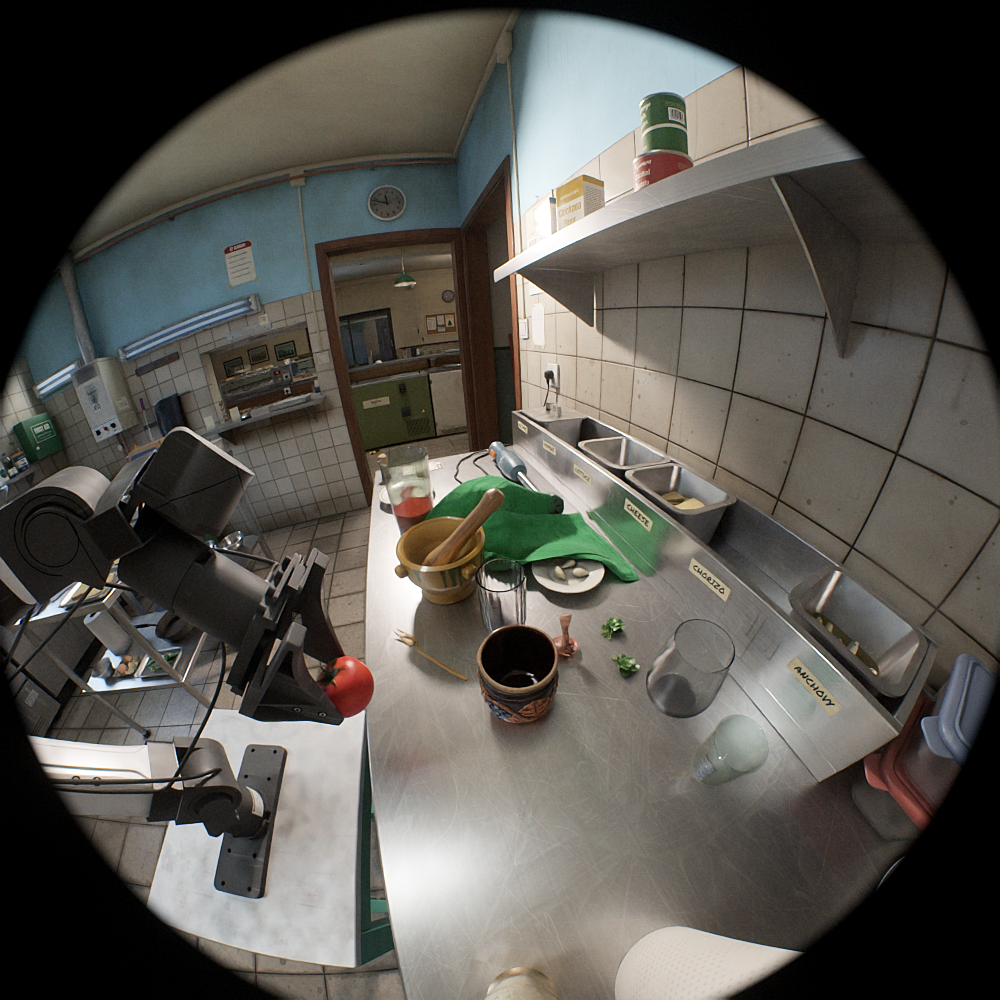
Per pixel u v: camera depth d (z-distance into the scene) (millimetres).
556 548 569
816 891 120
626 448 744
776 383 385
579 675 387
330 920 171
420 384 3783
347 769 323
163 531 149
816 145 81
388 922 230
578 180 431
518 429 991
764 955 55
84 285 903
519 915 169
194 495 151
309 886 197
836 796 185
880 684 172
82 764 99
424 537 545
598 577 516
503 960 135
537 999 75
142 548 134
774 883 143
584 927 155
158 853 508
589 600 497
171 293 1283
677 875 178
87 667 1105
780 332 346
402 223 1633
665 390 641
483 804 261
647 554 505
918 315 157
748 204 204
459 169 1450
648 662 390
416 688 382
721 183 162
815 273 192
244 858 199
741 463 498
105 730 833
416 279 5837
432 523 544
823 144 76
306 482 2410
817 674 225
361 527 2430
